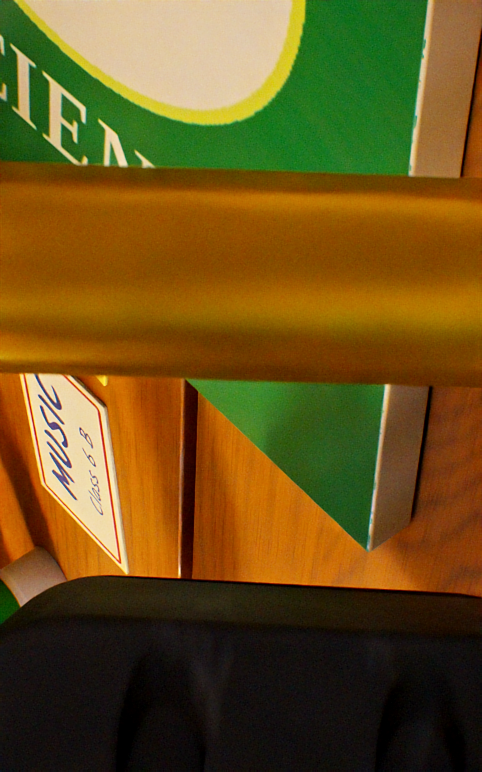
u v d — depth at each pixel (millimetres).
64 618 95
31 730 95
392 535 311
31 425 485
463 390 274
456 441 285
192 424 392
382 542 310
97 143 314
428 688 96
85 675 95
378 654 95
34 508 535
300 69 241
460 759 96
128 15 277
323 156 248
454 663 95
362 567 345
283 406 306
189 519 428
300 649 95
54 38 306
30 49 317
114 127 304
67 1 293
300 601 110
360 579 349
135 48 281
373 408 277
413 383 51
